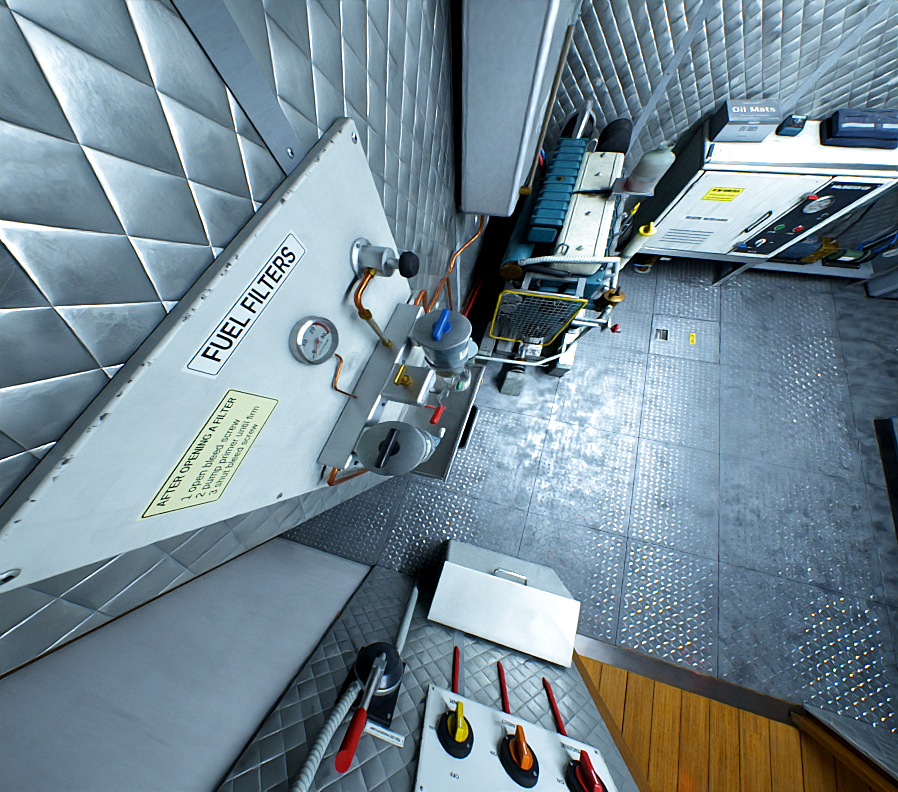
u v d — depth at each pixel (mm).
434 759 617
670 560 1346
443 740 650
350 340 401
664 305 1903
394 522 1523
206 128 174
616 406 1662
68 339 148
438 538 1473
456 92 503
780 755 1076
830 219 1332
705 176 1270
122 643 758
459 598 1115
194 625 865
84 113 129
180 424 204
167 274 180
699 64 1193
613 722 848
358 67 273
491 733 701
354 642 916
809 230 1405
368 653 809
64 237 135
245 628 896
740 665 1182
